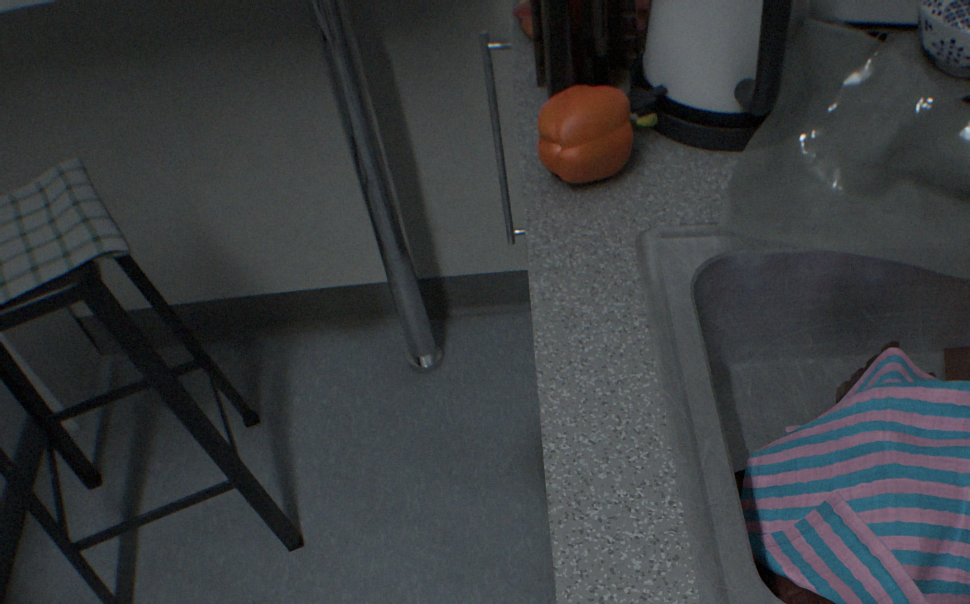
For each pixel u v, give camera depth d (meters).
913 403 0.636
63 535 1.262
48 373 1.558
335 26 1.125
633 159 0.725
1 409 1.516
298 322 1.816
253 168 1.473
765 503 0.670
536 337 0.615
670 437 0.576
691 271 0.654
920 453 0.619
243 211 1.549
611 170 0.690
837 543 0.627
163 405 1.710
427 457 1.673
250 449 1.664
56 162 1.375
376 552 1.563
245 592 1.511
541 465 1.676
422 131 1.471
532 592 1.539
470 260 1.751
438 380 1.770
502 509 1.622
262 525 1.580
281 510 1.497
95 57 1.229
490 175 1.576
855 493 0.631
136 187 1.456
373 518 1.599
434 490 1.636
